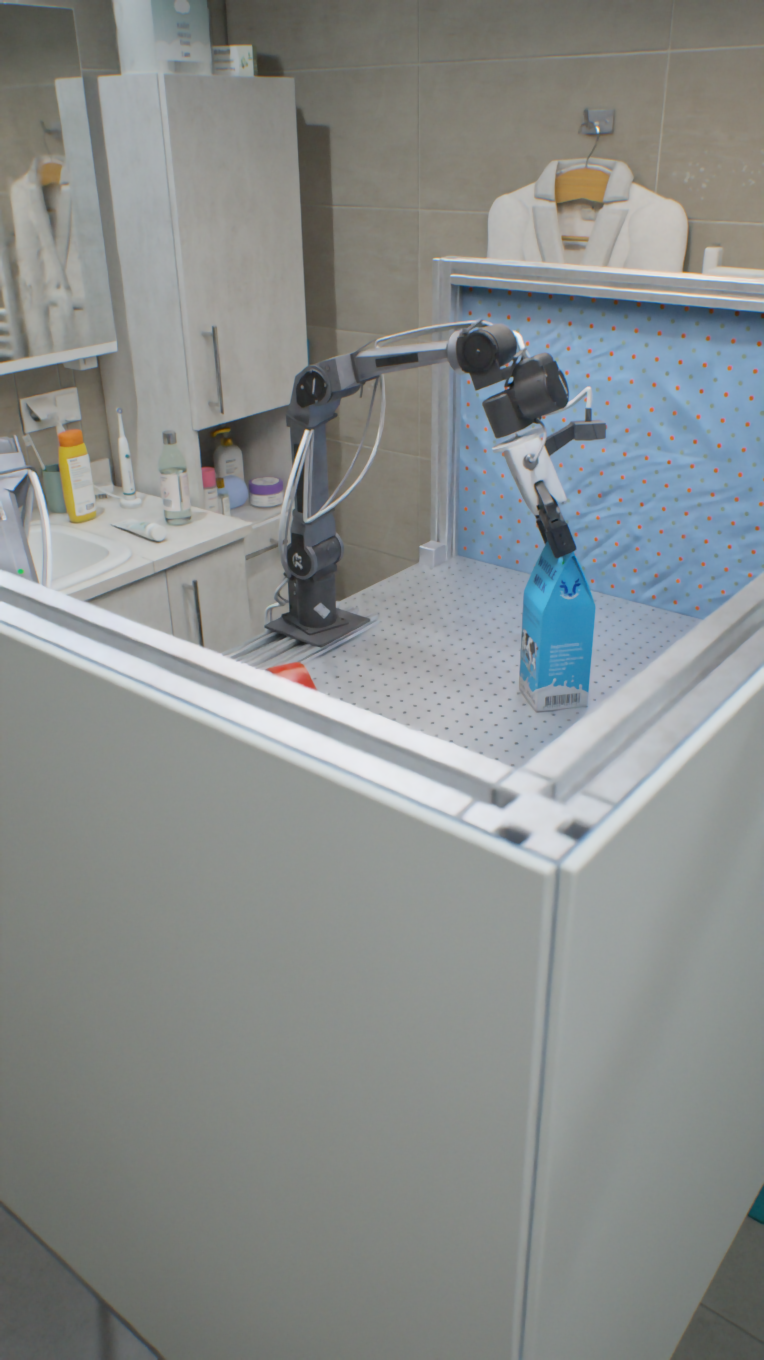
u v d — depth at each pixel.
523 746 1.452
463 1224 0.431
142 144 2.247
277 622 1.763
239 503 2.842
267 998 0.462
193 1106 0.552
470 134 2.346
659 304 1.655
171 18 2.211
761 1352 1.612
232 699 0.428
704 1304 1.679
